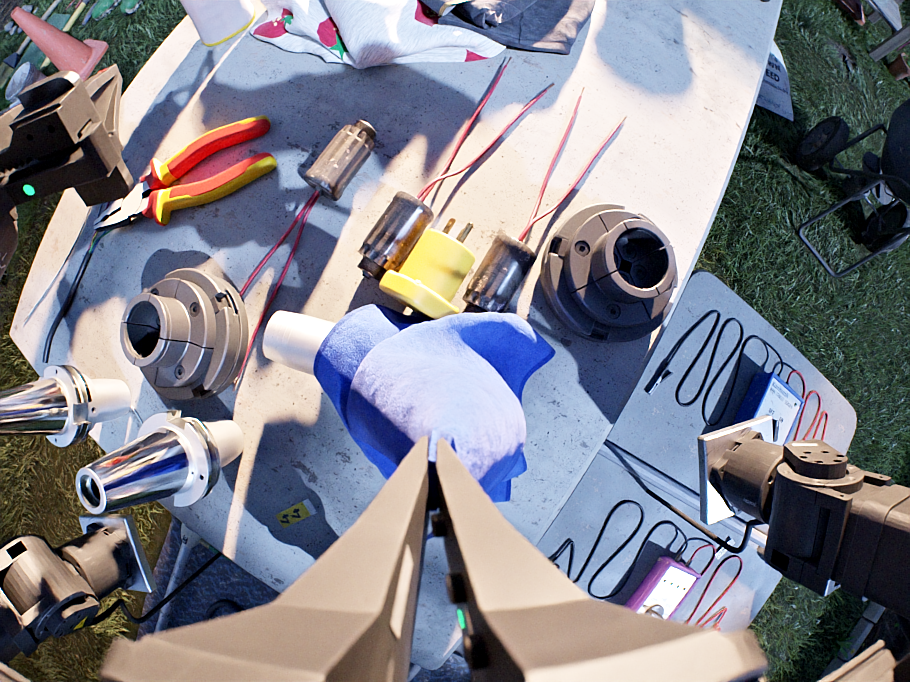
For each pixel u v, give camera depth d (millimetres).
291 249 289
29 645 126
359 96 292
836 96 1099
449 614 289
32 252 984
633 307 250
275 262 288
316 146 290
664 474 487
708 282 492
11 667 908
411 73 293
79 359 280
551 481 293
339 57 282
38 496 972
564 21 280
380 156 292
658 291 225
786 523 178
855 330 1075
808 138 1022
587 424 294
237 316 263
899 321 1090
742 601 491
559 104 297
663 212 299
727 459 276
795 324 1068
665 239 226
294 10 253
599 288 249
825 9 1115
